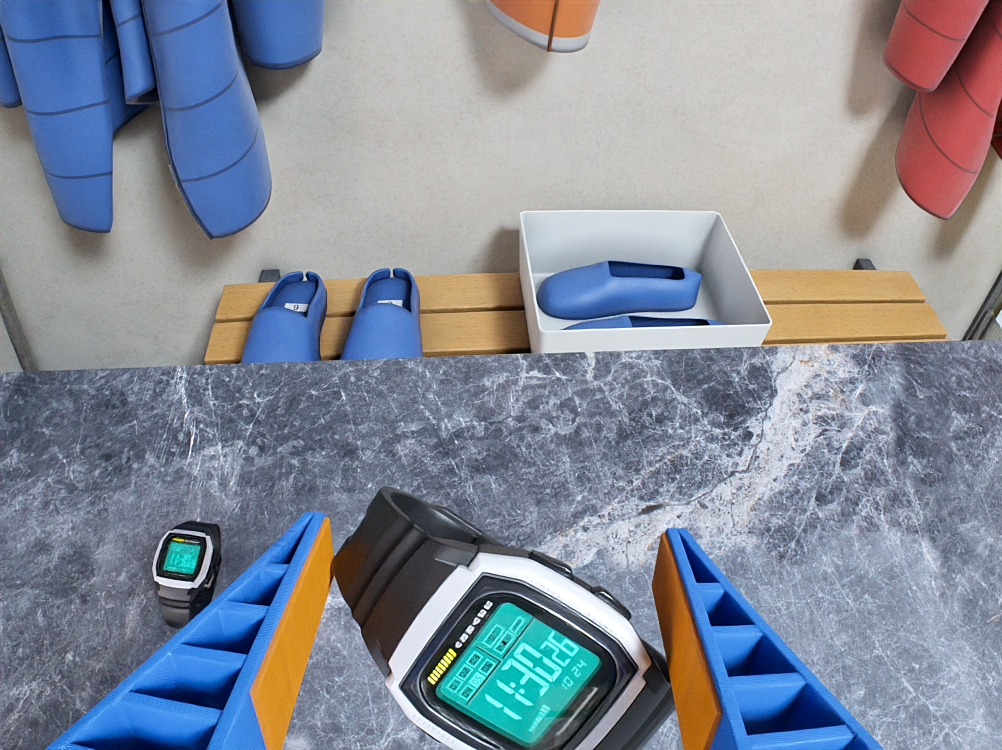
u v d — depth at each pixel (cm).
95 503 49.3
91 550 46.6
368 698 41.4
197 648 9.8
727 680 9.8
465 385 59.0
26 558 45.4
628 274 111.5
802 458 55.0
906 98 99.7
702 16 89.7
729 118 102.3
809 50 93.7
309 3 76.4
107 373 58.2
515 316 106.8
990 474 53.9
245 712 9.0
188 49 67.4
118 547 47.0
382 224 112.1
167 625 43.4
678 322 102.8
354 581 13.0
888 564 48.4
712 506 51.9
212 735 8.2
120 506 49.4
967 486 53.1
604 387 59.4
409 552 12.6
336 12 85.5
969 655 42.8
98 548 46.8
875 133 104.8
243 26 75.9
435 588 12.0
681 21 90.2
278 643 10.4
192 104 72.8
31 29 63.7
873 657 43.4
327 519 13.8
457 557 12.1
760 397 59.2
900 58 84.3
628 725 12.2
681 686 11.2
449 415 56.8
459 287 110.7
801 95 99.5
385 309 93.8
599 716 11.8
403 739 39.7
